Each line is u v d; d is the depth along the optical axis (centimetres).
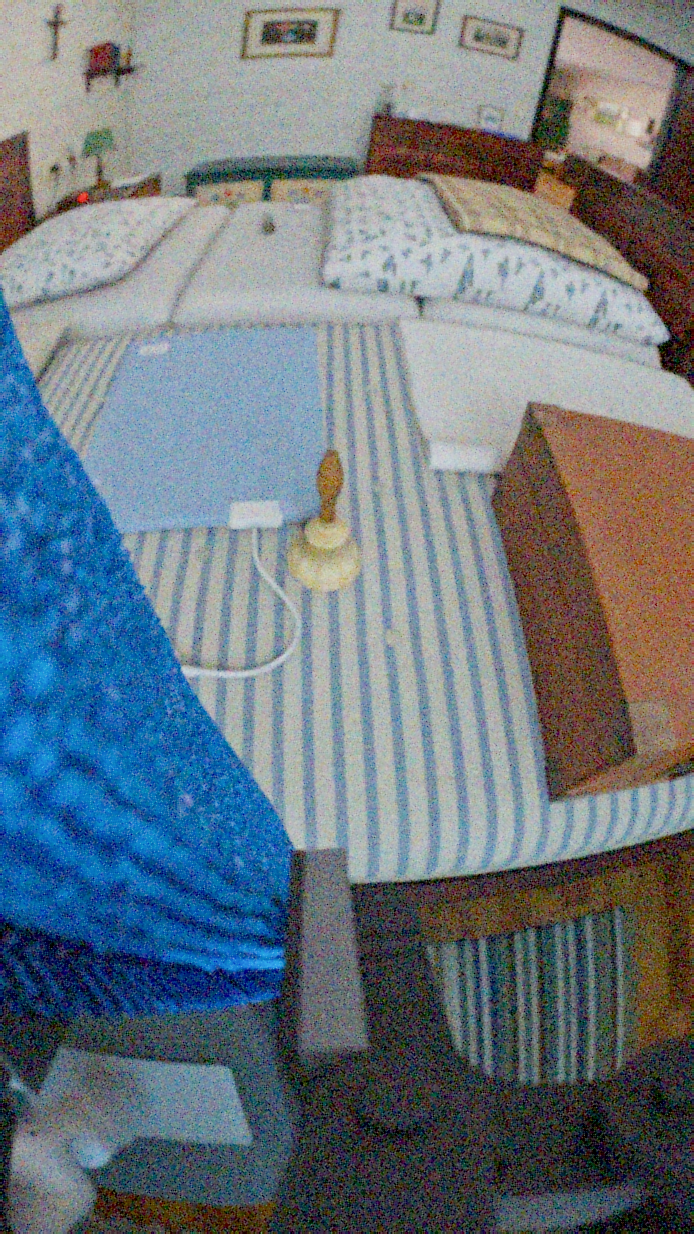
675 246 92.0
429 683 54.7
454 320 99.9
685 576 44.3
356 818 47.2
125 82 126.0
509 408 78.4
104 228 89.4
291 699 52.3
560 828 48.8
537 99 162.6
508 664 56.7
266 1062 48.3
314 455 66.0
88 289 91.1
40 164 105.8
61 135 106.8
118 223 91.9
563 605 48.6
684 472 52.5
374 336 85.9
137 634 6.5
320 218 123.1
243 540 61.1
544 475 51.8
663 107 296.8
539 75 145.1
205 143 187.5
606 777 41.6
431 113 181.0
